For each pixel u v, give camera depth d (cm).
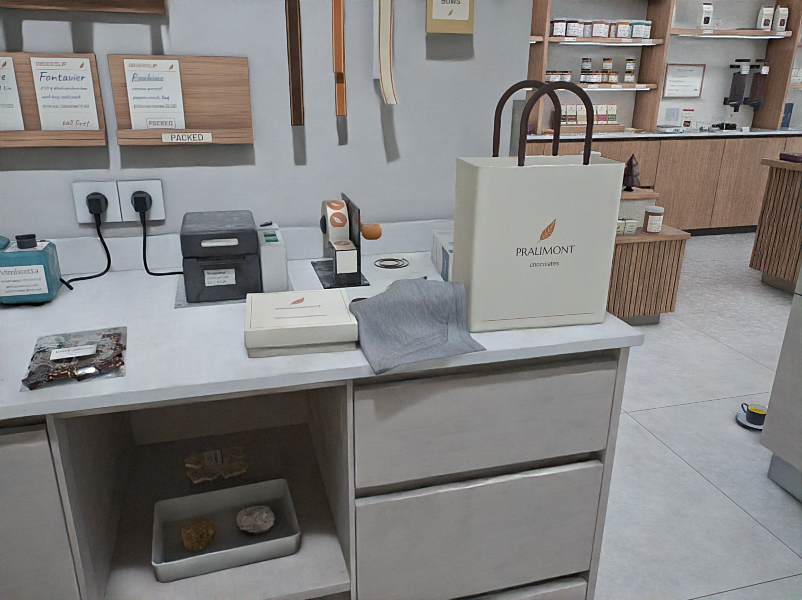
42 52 115.1
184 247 107.8
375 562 104.3
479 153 143.7
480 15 133.6
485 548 109.9
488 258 97.2
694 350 320.5
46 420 82.0
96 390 81.9
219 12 120.5
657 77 492.8
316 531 116.0
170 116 122.3
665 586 173.5
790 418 208.4
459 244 102.9
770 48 534.7
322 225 127.4
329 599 137.0
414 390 95.4
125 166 124.9
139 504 122.7
